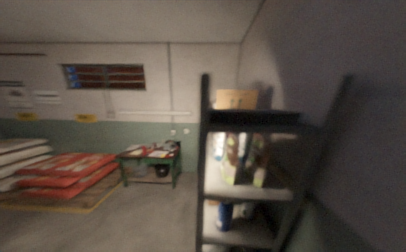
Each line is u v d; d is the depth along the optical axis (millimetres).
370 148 332
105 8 1195
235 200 534
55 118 2378
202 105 390
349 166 379
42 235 1372
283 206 680
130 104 2212
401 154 279
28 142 2243
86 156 2197
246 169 696
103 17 1323
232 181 601
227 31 1534
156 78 2034
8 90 2220
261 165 563
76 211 1678
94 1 1114
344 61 408
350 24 396
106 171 2151
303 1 608
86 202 1703
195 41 1797
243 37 1665
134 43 1869
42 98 2243
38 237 1351
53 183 1639
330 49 458
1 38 1820
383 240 300
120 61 1967
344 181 390
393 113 294
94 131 2441
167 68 1973
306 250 517
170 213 1676
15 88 2201
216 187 591
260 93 1064
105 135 2462
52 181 1654
